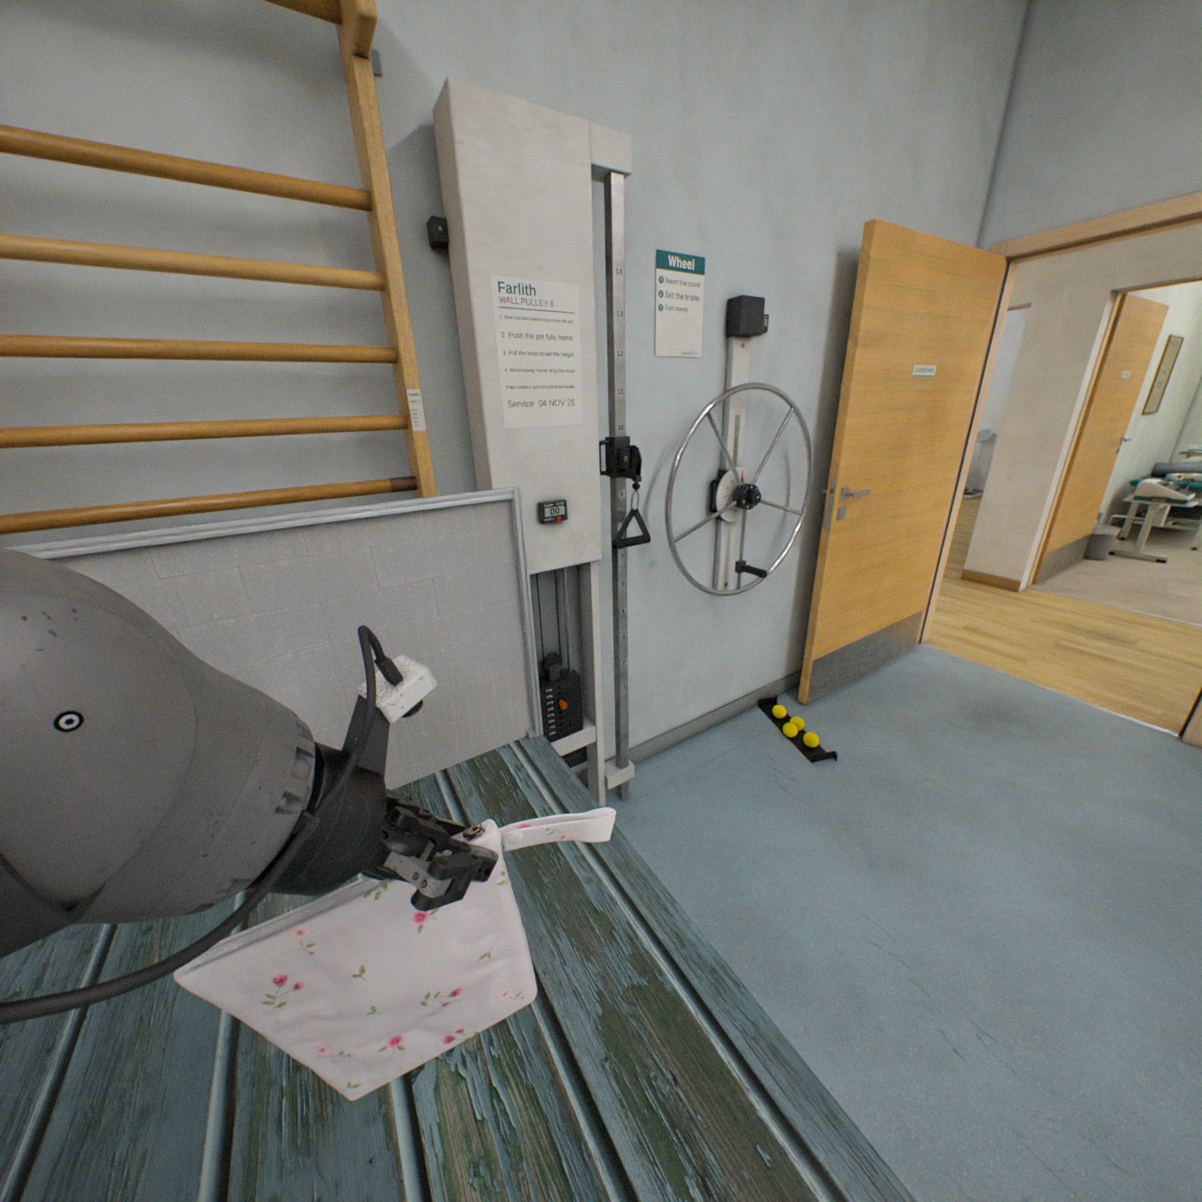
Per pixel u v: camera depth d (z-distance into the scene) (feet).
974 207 7.454
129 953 2.455
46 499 3.078
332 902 1.117
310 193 3.018
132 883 0.573
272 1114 1.864
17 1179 1.726
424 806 3.315
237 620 2.667
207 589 2.554
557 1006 2.171
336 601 2.913
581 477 4.506
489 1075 1.952
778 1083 1.898
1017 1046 3.756
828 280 6.229
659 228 4.778
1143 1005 3.978
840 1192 1.631
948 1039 3.812
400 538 3.008
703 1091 1.884
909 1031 3.869
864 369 6.346
